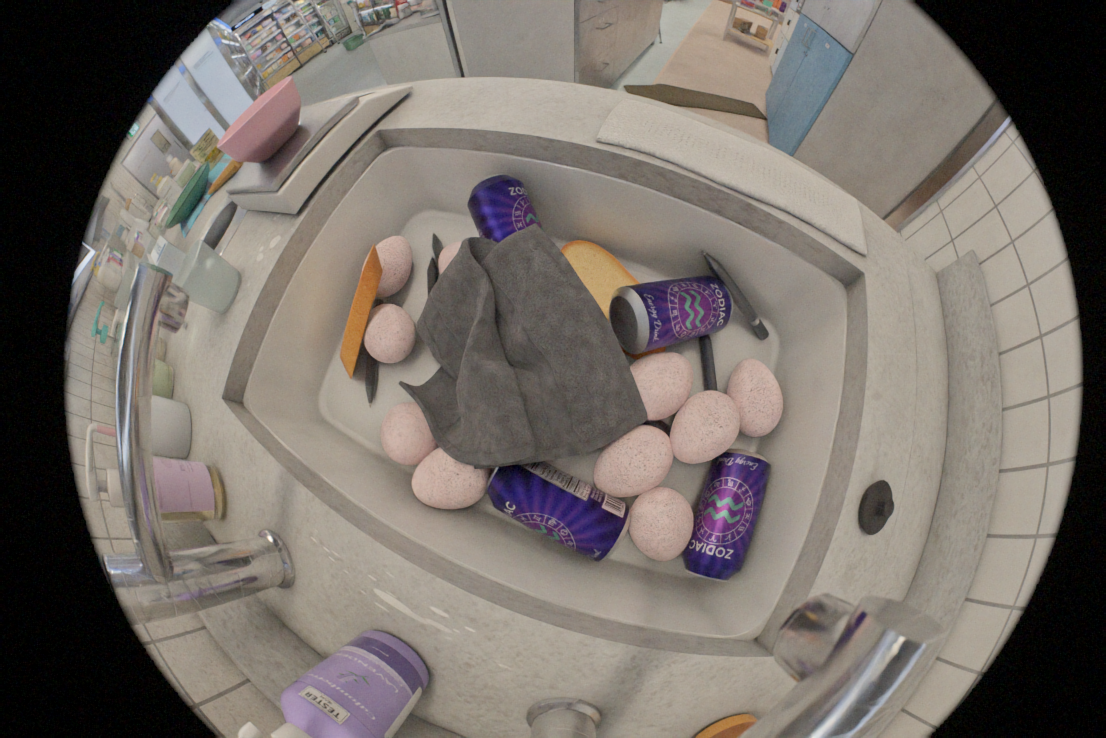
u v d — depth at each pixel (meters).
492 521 0.282
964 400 0.151
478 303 0.270
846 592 0.147
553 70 0.962
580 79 1.002
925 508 0.155
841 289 0.232
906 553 0.147
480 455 0.249
